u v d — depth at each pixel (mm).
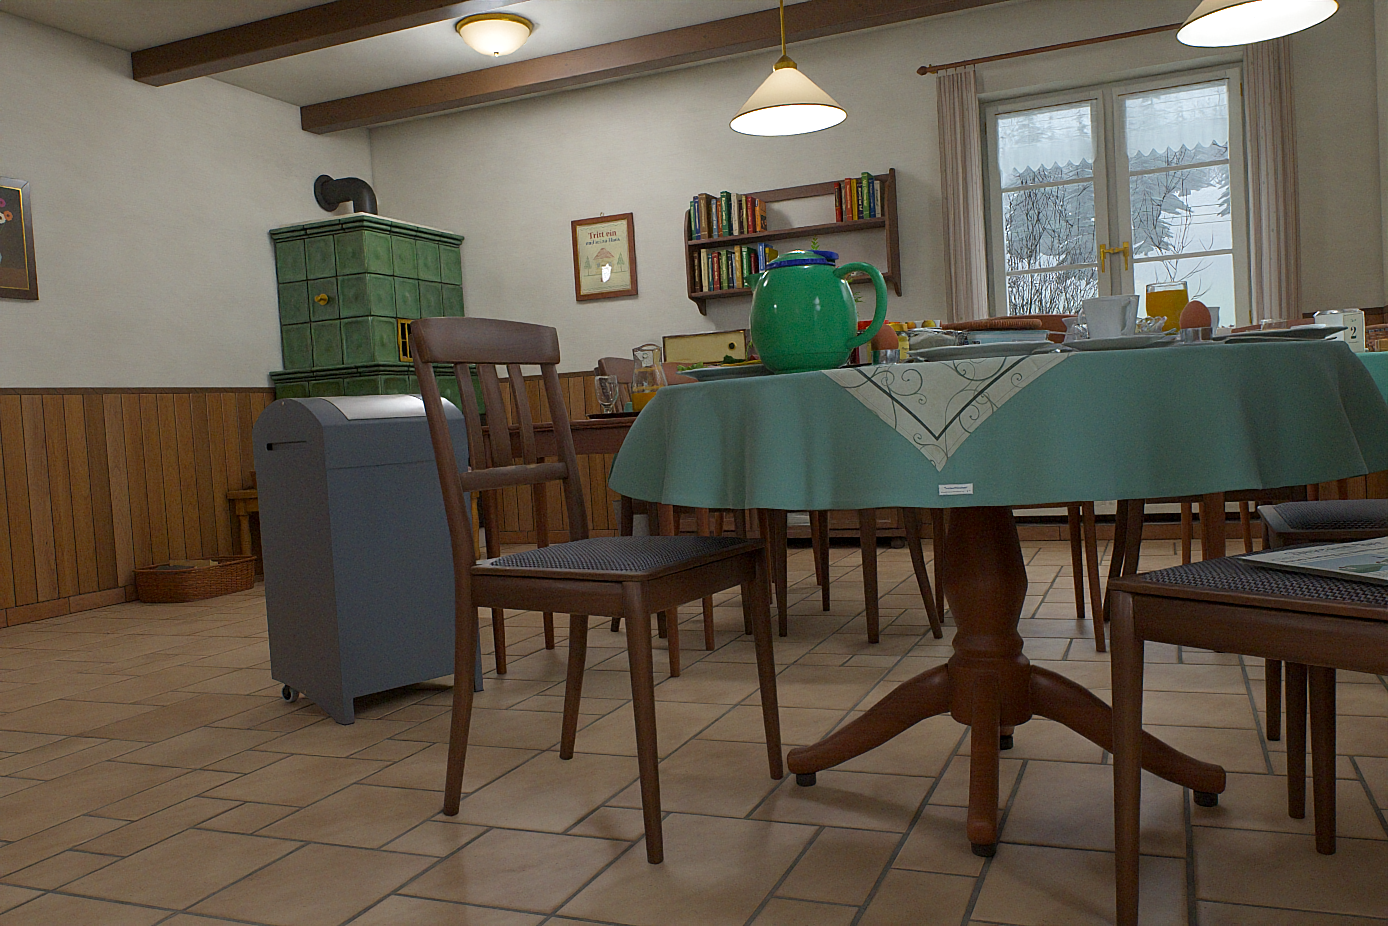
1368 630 1171
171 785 2315
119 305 5150
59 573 4813
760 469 1634
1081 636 3198
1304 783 1775
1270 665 2159
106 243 5100
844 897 1595
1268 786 1930
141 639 4102
